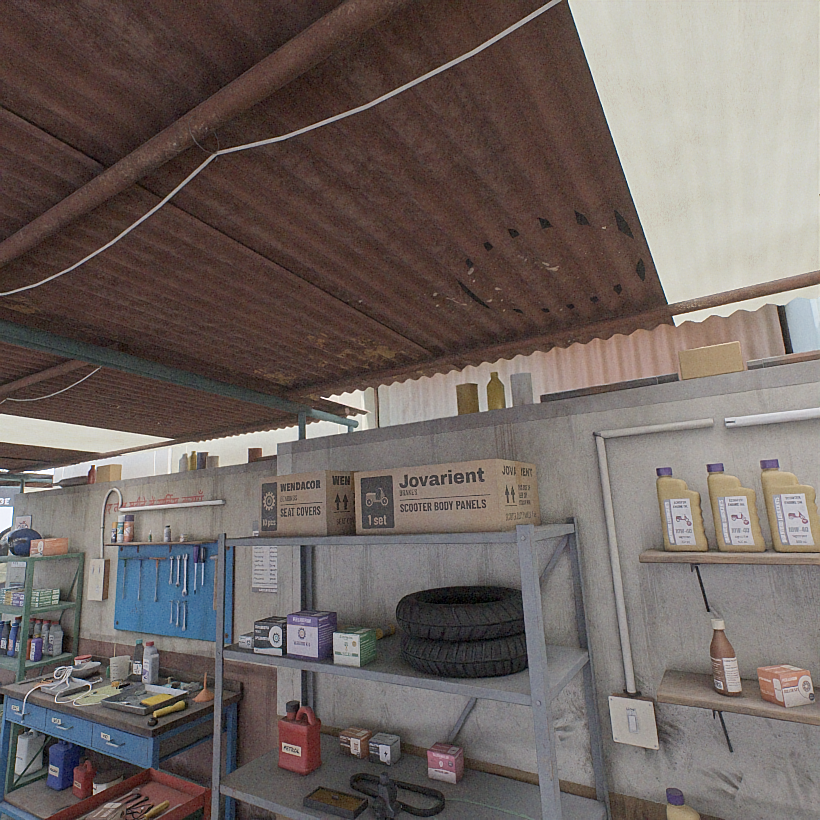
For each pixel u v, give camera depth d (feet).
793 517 4.279
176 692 10.099
